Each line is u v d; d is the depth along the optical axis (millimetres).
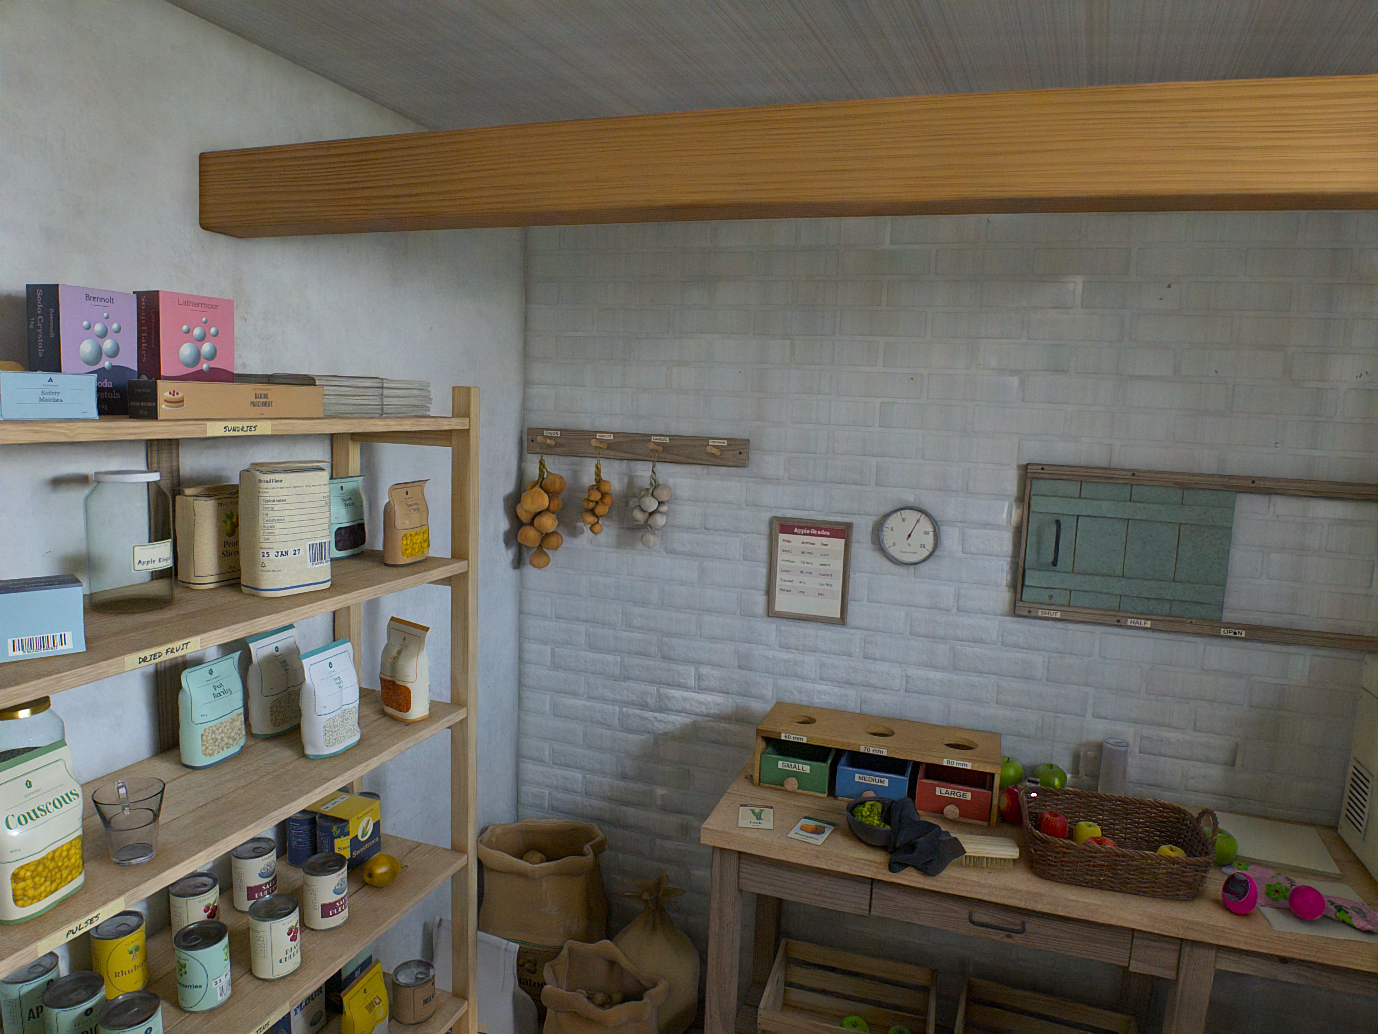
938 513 2184
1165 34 1347
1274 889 1652
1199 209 1053
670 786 2507
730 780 2444
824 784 2035
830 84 1647
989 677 2187
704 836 1878
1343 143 930
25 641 993
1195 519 1966
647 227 2354
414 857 1772
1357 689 1921
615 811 2577
